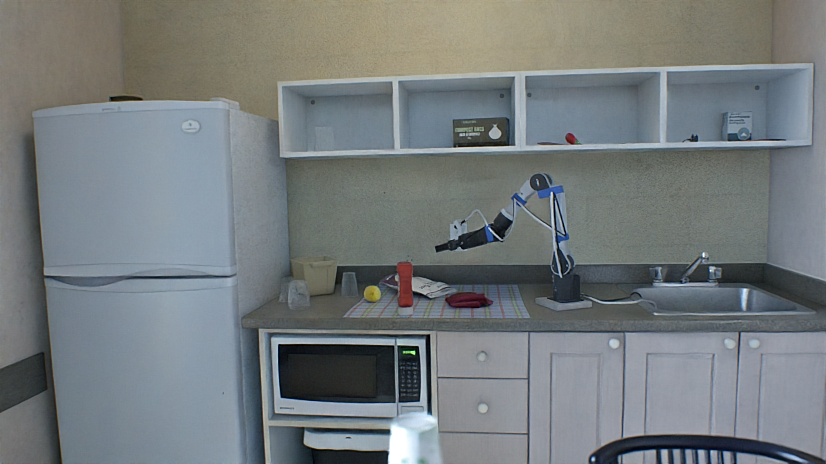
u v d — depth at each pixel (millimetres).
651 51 2292
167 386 1919
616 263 2380
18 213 1943
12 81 1916
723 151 2295
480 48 2368
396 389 1927
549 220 2399
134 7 2519
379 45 2414
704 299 2200
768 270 2258
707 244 2335
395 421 731
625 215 2362
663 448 1253
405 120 2302
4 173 1883
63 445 2010
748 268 2305
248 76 2490
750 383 1773
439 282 2266
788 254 2142
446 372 1881
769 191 2284
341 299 2178
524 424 1867
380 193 2469
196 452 1935
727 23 2249
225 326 1896
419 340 1904
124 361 1926
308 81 2146
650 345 1798
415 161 2440
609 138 2332
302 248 2531
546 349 1837
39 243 2040
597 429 1844
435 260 2468
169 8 2502
